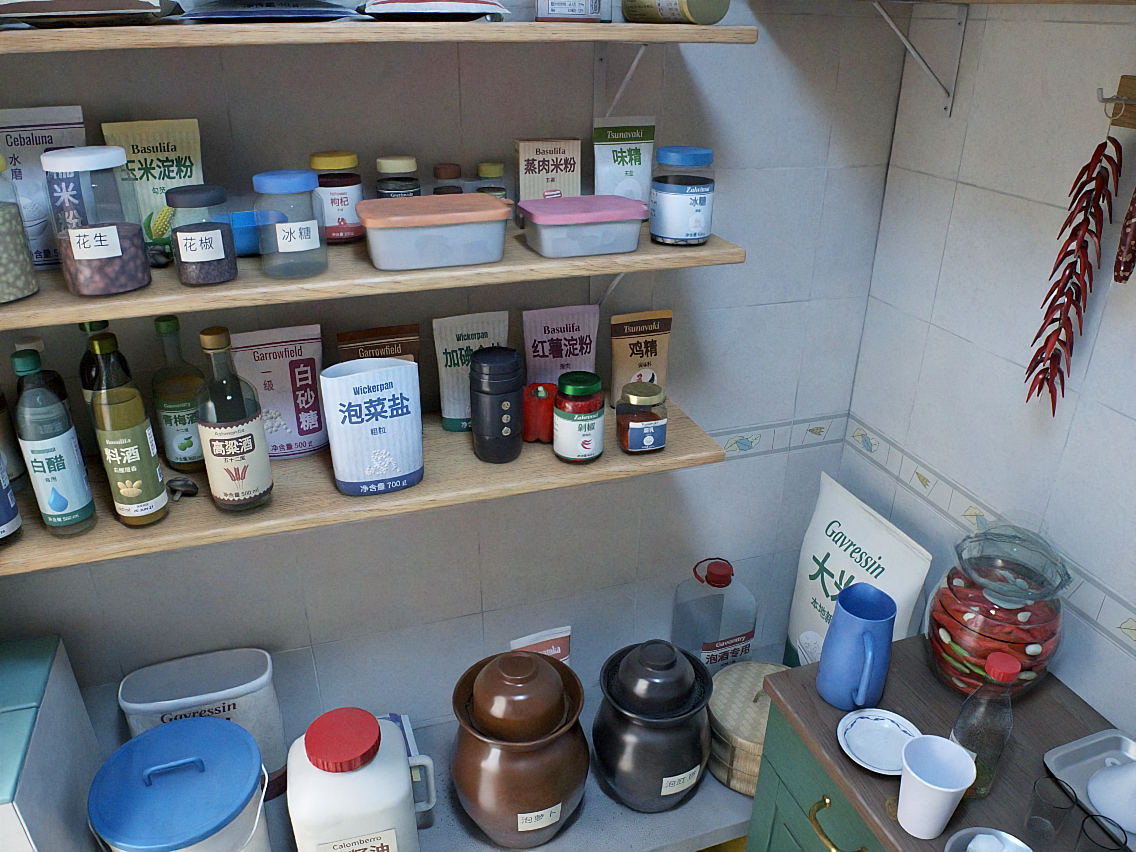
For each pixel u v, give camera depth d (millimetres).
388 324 1357
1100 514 1201
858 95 1454
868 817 1087
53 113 1017
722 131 1402
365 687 1652
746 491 1757
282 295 998
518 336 1440
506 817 1377
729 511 1765
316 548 1486
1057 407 1251
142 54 1087
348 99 1195
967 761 1027
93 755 1396
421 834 1502
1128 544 1161
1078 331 1197
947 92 1357
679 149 1152
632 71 1176
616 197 1196
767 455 1734
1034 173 1230
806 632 1744
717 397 1631
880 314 1617
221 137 1162
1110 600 1201
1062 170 1182
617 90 1316
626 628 1812
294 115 1181
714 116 1386
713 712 1589
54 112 1017
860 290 1634
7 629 1360
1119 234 1111
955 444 1470
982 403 1396
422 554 1564
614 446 1326
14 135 1010
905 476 1611
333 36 916
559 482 1241
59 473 1031
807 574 1719
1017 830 1050
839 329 1657
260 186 976
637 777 1459
